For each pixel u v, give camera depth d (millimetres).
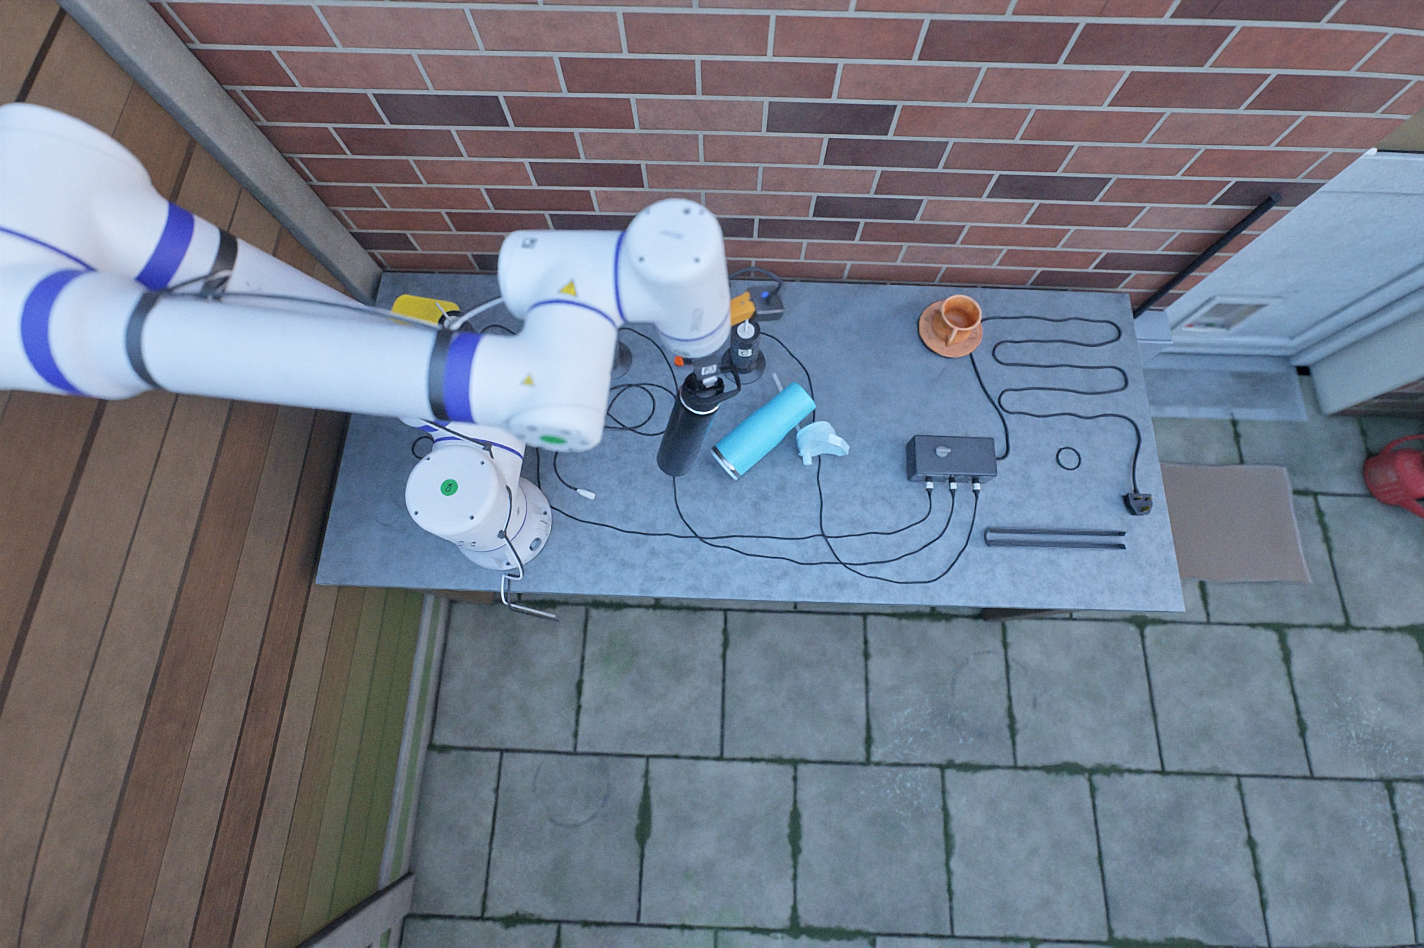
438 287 1493
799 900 1814
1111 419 1392
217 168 1092
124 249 690
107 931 933
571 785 1904
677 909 1808
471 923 1798
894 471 1358
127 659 954
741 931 1793
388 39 970
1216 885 1823
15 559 799
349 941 1505
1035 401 1405
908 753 1928
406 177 1256
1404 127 1355
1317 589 2070
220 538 1123
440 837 1863
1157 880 1826
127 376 626
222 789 1145
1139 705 1966
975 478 1312
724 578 1292
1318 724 1949
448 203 1327
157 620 1002
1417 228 1655
